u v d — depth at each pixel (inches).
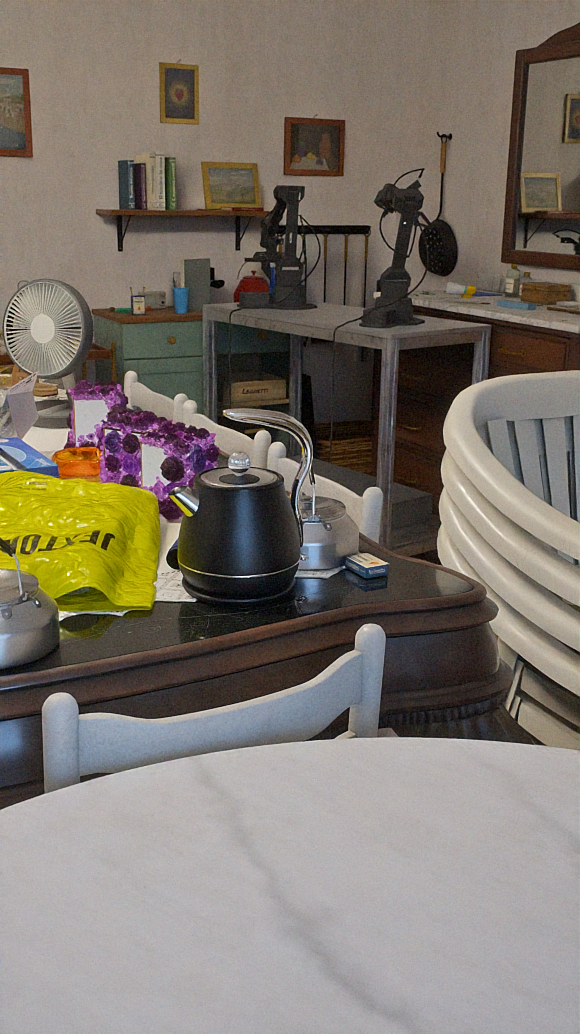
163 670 47.28
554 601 62.76
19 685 44.48
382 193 146.78
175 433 68.44
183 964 30.43
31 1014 28.48
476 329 143.35
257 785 39.69
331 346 199.48
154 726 42.04
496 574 65.57
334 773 40.61
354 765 41.21
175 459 65.49
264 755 41.82
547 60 157.19
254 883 34.05
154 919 32.28
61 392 107.26
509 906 33.18
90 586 51.26
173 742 42.54
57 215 169.77
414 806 38.52
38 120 164.65
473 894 33.72
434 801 38.86
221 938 31.52
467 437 67.93
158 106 172.68
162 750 42.46
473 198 177.95
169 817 37.56
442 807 38.49
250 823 37.29
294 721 45.37
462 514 69.39
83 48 164.94
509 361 143.83
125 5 166.17
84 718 41.24
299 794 39.15
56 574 52.11
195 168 178.27
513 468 72.33
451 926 32.22
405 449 169.29
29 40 161.03
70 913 32.48
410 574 57.75
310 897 33.43
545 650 62.62
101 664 46.07
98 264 174.91
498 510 66.70
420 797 39.10
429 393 161.14
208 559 51.99
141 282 179.11
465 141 178.00
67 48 163.85
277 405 189.11
